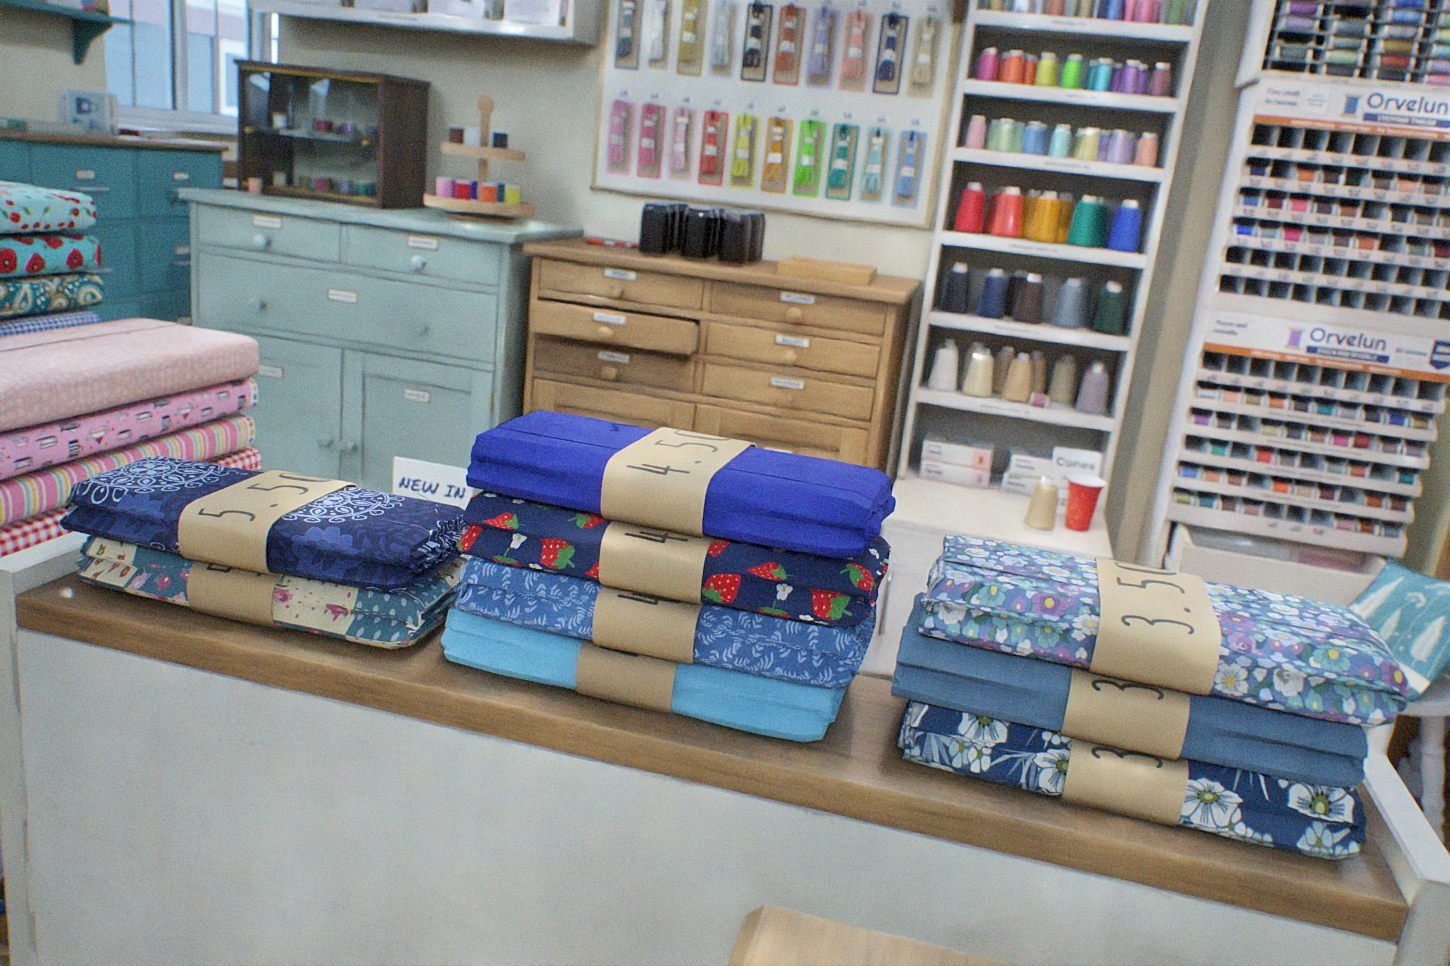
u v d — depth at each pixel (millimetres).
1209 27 2515
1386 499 2381
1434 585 2097
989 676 469
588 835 509
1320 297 2420
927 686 478
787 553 484
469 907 535
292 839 551
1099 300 2613
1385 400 2324
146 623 543
